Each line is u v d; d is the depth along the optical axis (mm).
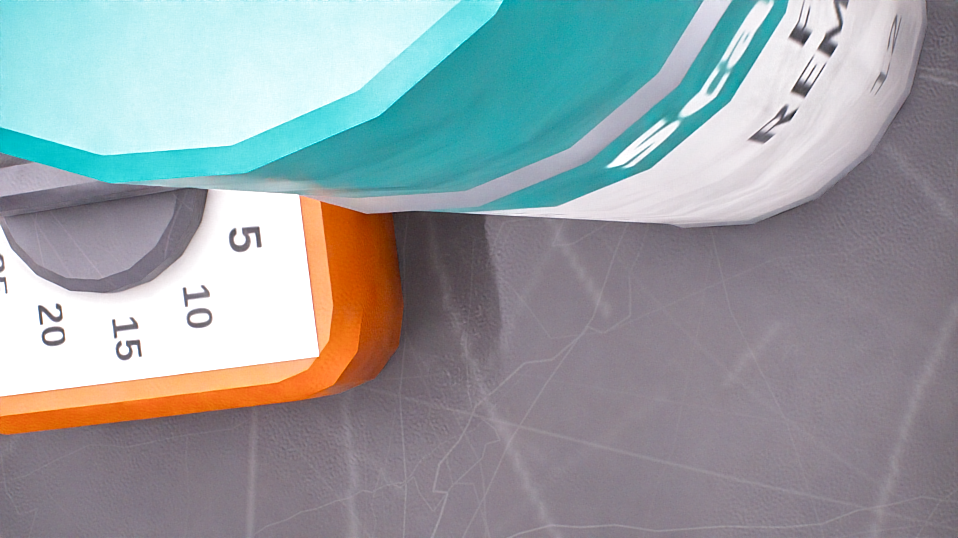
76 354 347
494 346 356
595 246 351
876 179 339
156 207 336
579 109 189
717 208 300
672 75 199
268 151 153
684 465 348
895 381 339
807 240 342
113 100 155
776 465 344
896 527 339
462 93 160
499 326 356
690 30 198
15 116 157
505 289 355
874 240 340
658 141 219
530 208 233
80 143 156
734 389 346
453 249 358
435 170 184
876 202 339
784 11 224
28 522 379
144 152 154
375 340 346
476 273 357
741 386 345
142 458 373
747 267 345
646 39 187
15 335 350
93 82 155
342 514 363
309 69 151
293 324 337
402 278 360
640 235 349
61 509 377
